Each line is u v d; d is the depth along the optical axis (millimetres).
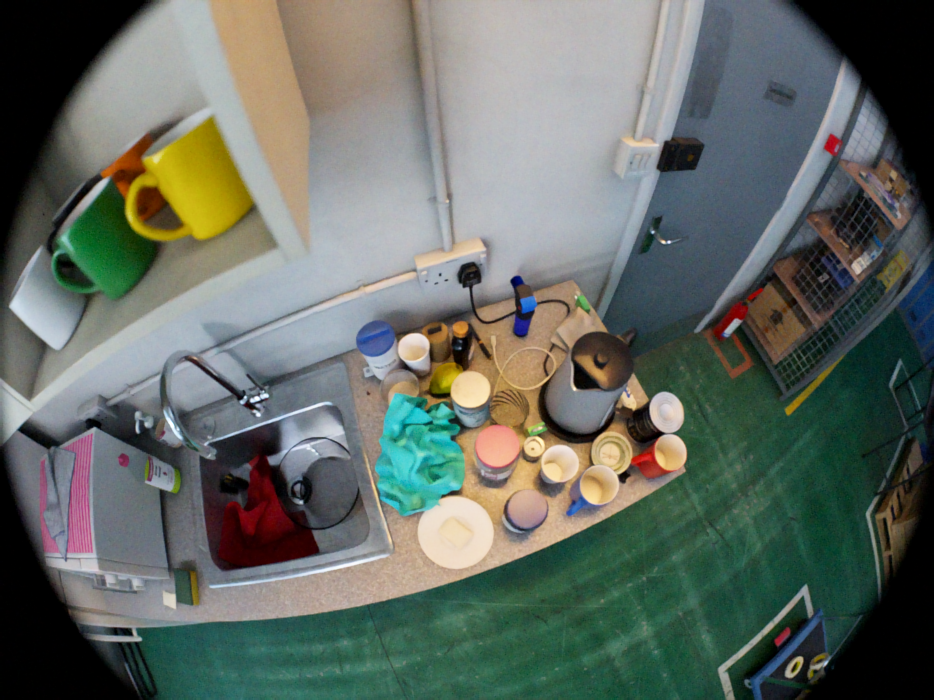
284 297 647
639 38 390
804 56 371
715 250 1134
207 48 88
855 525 1095
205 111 187
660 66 446
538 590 1286
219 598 546
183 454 732
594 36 384
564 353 845
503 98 462
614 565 1312
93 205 143
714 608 1114
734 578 1172
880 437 1340
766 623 984
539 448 708
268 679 1001
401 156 500
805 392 1630
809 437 1477
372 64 353
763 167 775
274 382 837
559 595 1266
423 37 325
